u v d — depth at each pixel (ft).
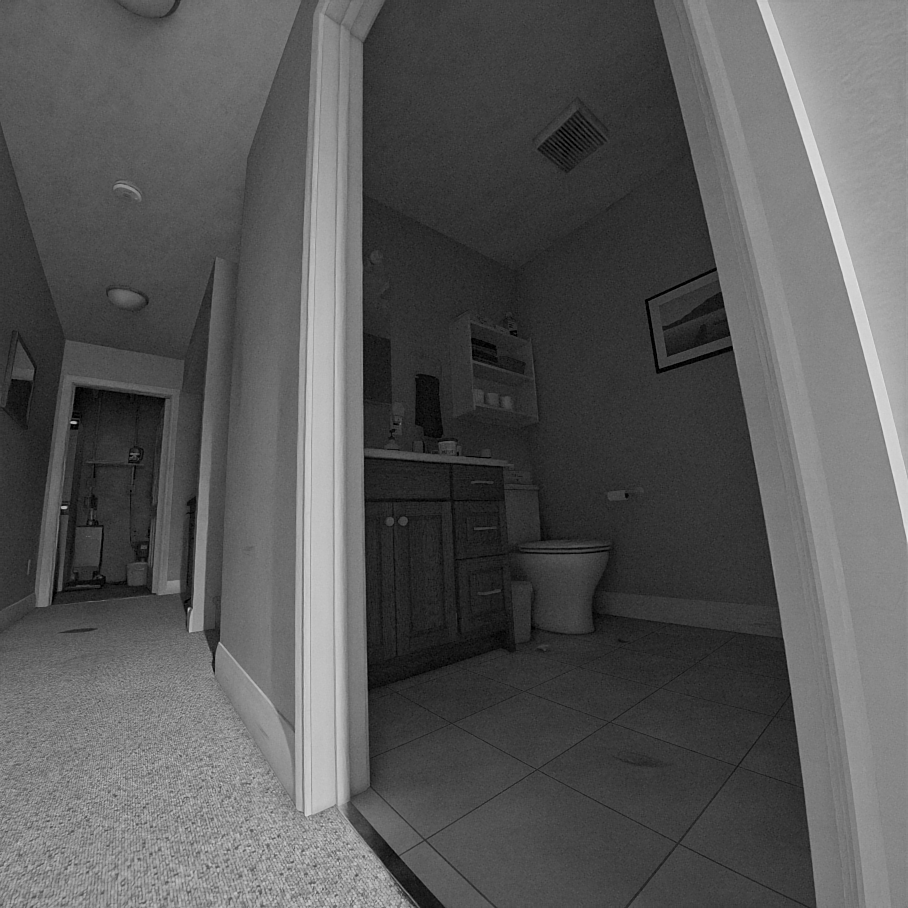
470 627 5.116
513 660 5.225
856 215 0.707
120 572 16.833
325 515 2.877
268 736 3.130
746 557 5.819
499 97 5.823
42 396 10.019
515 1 4.656
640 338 7.360
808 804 0.977
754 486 5.809
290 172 4.087
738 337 1.196
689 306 6.644
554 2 4.676
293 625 2.957
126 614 9.420
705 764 2.761
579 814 2.370
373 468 4.642
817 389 0.716
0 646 6.657
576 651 5.435
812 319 0.722
